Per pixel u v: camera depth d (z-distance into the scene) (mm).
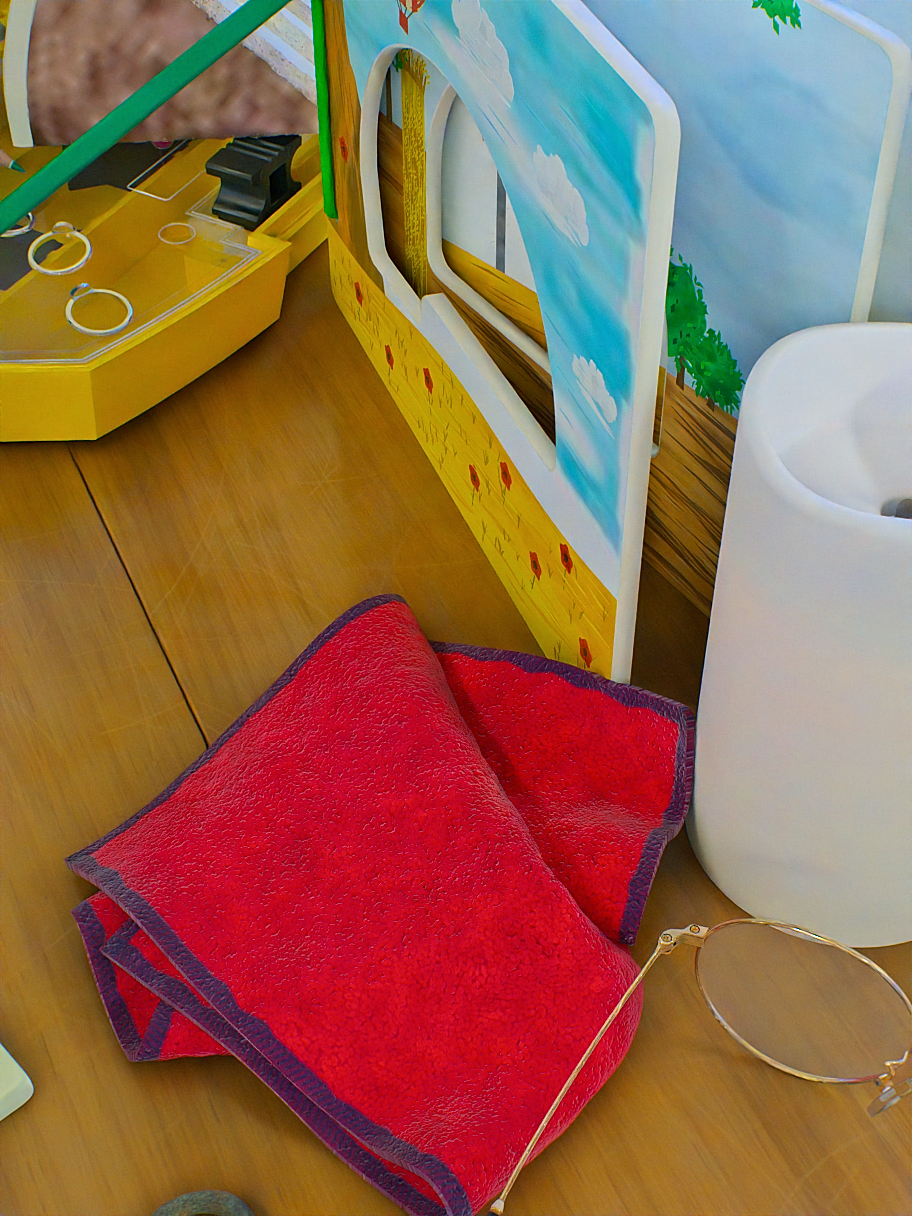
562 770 448
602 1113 400
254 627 503
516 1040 397
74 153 520
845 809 398
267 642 499
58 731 476
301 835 426
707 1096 403
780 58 391
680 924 435
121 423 556
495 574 519
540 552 477
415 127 533
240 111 591
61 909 436
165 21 574
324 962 403
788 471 359
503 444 483
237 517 535
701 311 452
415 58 518
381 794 428
